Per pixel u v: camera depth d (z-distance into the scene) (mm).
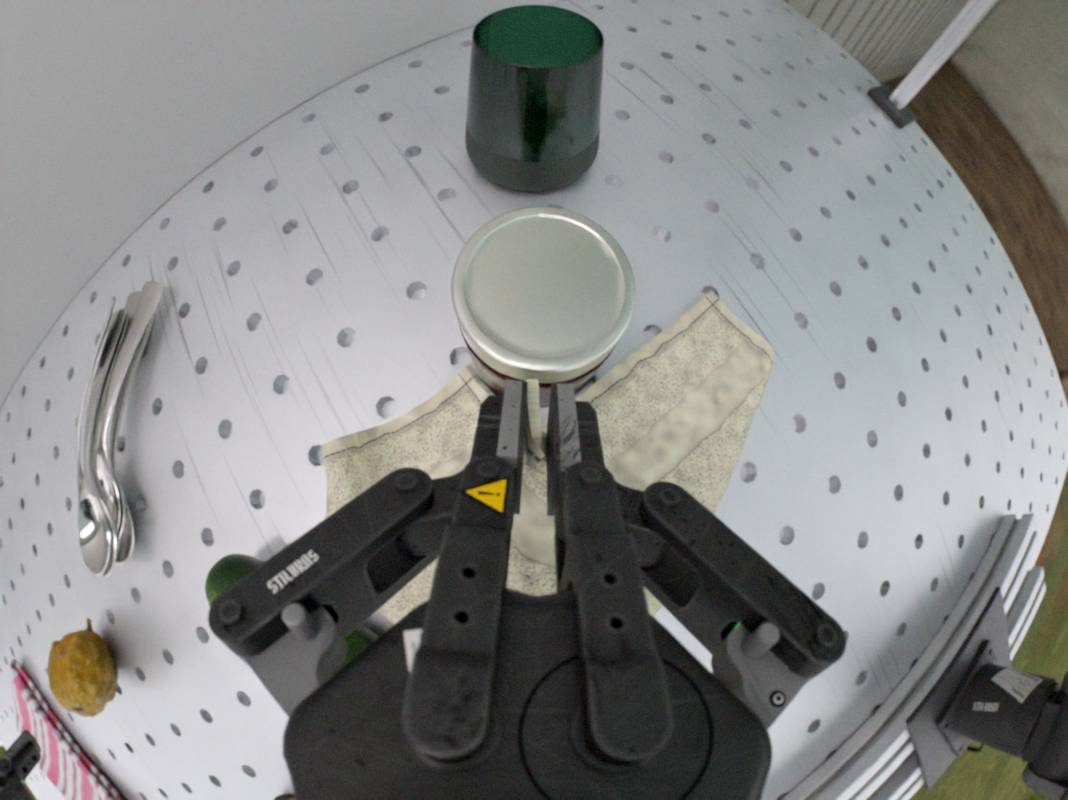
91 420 182
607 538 80
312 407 232
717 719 54
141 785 153
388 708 54
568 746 51
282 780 179
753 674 66
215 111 225
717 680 62
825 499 235
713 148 282
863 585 224
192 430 224
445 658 56
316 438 229
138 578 200
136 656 187
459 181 264
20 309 183
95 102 135
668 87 295
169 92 180
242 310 241
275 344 238
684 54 307
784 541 237
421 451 224
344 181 262
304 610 65
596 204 265
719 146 283
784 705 59
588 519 90
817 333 256
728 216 270
